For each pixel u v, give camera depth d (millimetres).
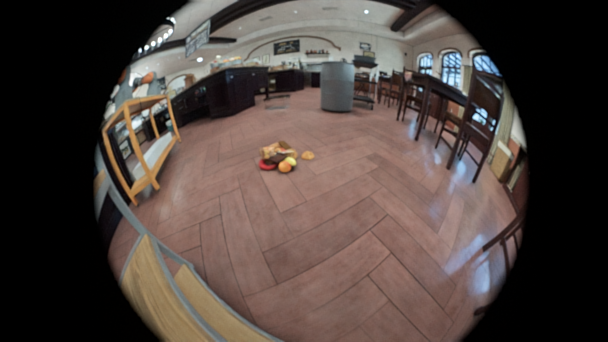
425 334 121
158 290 77
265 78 2507
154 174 587
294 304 296
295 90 4245
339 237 469
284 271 377
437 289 244
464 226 405
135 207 461
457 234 387
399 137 1185
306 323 249
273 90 4330
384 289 309
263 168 755
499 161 628
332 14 2622
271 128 1281
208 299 219
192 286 232
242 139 1123
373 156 877
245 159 862
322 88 1622
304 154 850
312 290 332
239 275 350
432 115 3026
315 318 262
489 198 496
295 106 2079
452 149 720
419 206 549
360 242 449
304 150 924
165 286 93
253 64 2013
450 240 378
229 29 2645
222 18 1425
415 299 251
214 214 529
